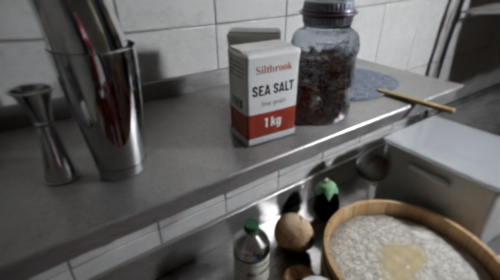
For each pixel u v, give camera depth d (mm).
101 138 401
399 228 987
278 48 484
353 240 943
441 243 943
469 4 1308
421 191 1046
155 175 454
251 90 475
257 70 465
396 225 1000
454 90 757
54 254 352
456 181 947
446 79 1472
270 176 1045
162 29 662
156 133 563
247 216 1020
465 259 899
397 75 843
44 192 424
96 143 407
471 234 913
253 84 472
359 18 985
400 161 1077
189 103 681
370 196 1208
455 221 986
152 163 481
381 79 804
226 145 527
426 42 1252
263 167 488
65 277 766
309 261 949
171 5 651
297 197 1139
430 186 1016
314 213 1087
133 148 429
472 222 948
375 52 1098
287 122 539
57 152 424
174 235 906
